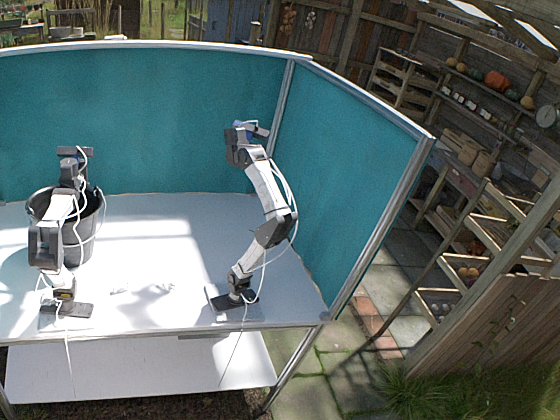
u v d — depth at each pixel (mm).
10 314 1428
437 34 2525
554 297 1392
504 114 2127
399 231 3128
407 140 847
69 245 1443
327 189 1307
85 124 1587
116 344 2061
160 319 1394
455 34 2311
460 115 2628
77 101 1492
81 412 2084
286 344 2321
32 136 1623
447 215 2735
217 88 1458
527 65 1718
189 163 1783
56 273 1127
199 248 1638
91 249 1557
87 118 1564
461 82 2475
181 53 1323
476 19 1587
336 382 2141
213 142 1687
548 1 652
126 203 1864
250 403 2084
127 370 1961
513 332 1660
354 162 1113
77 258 1531
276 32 3044
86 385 1914
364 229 1130
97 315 1413
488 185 1296
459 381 1906
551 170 1835
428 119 3009
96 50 1311
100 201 1412
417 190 3048
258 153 998
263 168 999
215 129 1628
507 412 1869
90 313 1386
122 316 1407
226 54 1324
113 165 1773
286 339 2345
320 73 1120
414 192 3079
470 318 1540
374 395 2075
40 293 1490
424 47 2763
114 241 1674
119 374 1947
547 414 1822
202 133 1650
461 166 2385
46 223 1027
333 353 2271
